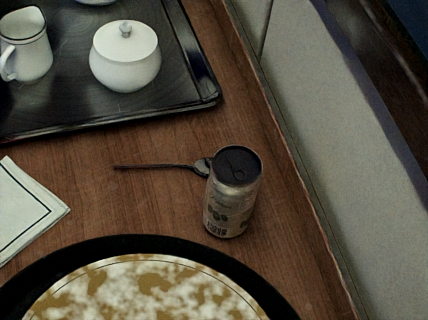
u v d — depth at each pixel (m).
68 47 0.831
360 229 0.599
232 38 0.845
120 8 0.893
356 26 0.476
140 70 0.742
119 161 0.727
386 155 0.529
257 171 0.603
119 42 0.736
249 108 0.800
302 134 0.711
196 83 0.812
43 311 0.571
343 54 0.579
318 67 0.639
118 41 0.737
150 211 0.689
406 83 0.419
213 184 0.604
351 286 0.603
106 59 0.730
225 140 0.763
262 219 0.697
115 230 0.669
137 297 0.601
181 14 0.872
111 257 0.610
